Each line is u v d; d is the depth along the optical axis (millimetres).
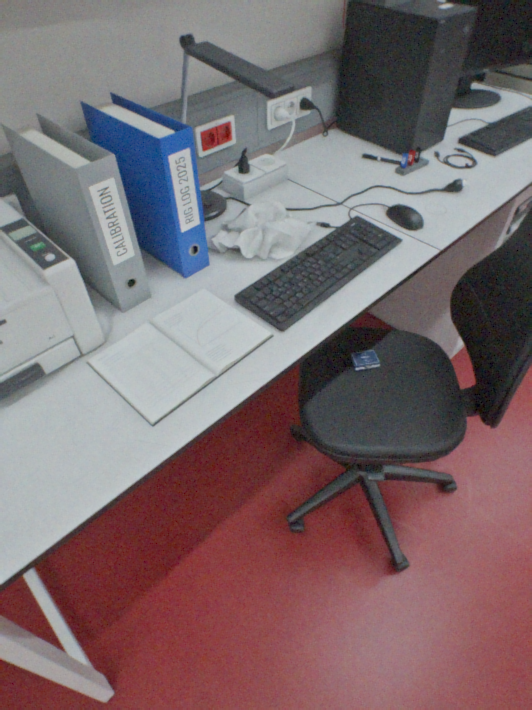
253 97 1333
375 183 1363
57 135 905
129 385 842
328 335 934
